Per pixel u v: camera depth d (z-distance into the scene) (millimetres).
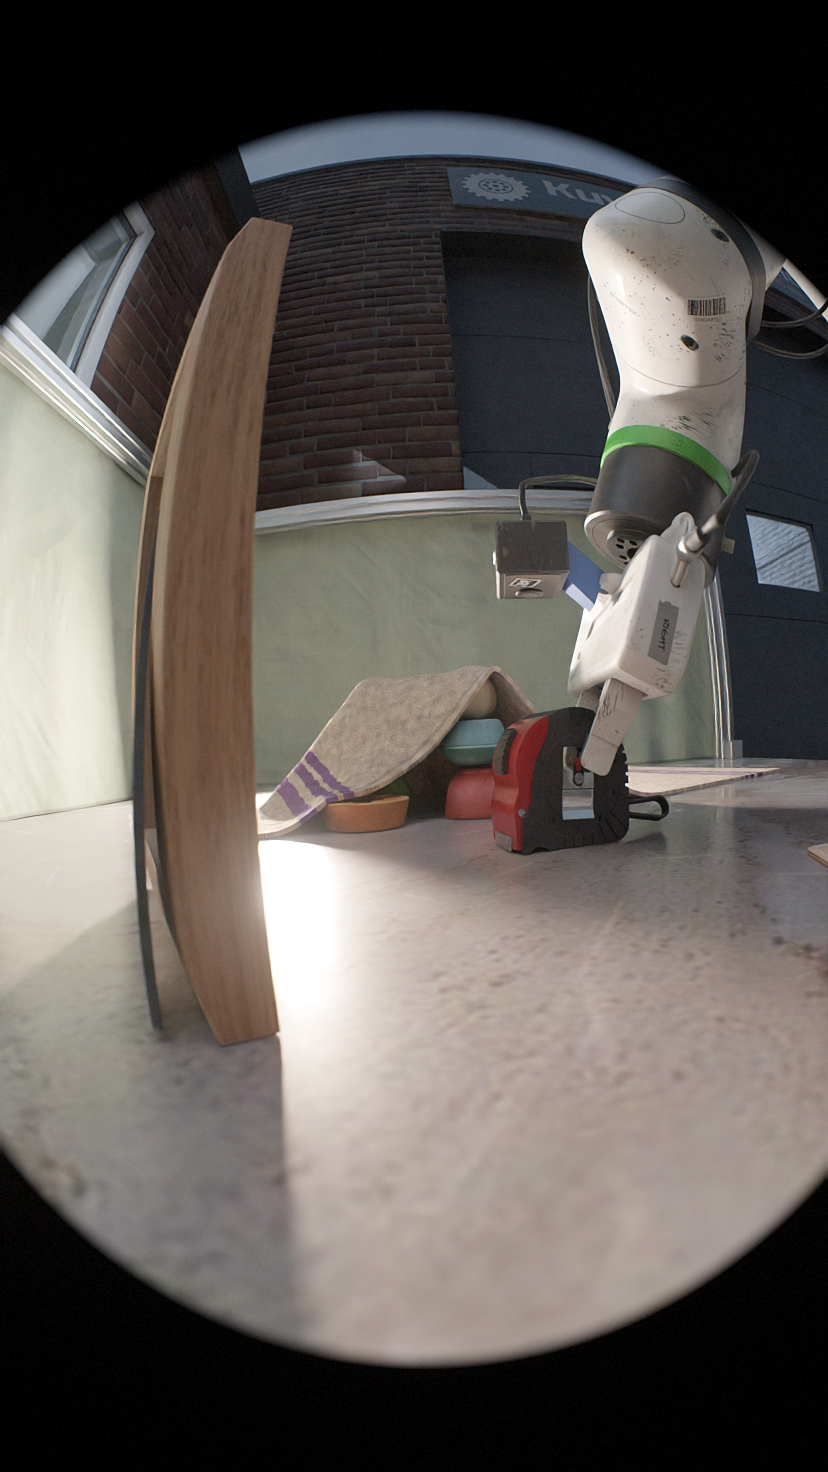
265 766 1108
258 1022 102
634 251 161
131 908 195
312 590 1121
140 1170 52
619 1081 79
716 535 274
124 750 785
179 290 990
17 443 417
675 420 261
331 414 1621
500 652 1108
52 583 559
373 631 1116
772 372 1815
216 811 101
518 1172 60
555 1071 87
